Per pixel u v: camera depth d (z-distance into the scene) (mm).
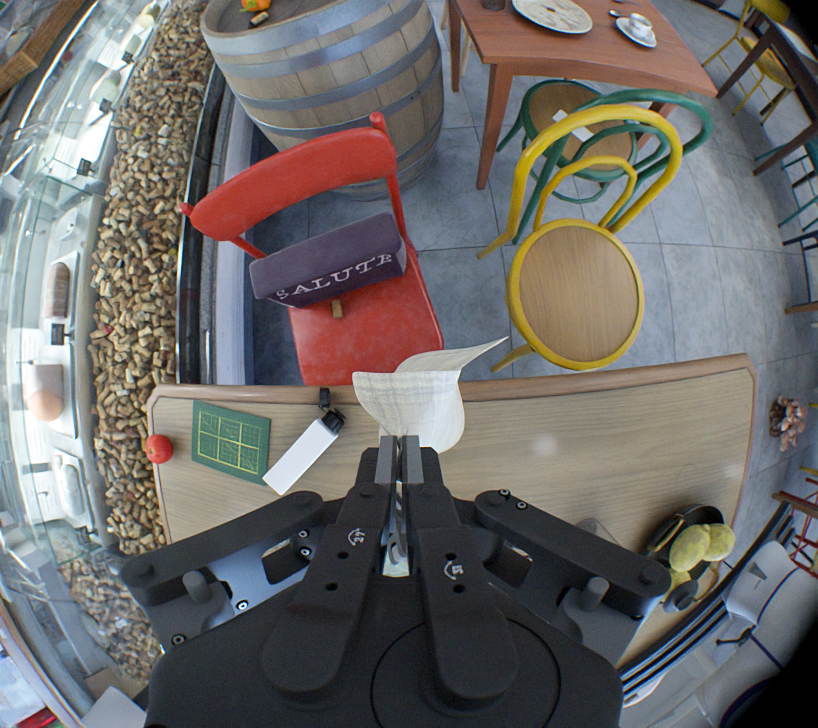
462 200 1217
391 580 56
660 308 940
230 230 658
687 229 889
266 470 550
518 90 1153
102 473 826
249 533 71
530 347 735
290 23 450
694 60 297
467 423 465
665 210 930
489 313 1166
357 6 434
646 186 961
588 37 405
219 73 996
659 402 367
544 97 709
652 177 948
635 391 385
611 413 396
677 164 359
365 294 825
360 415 513
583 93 668
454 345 1197
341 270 671
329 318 848
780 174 560
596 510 385
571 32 400
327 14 439
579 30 395
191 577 54
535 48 448
